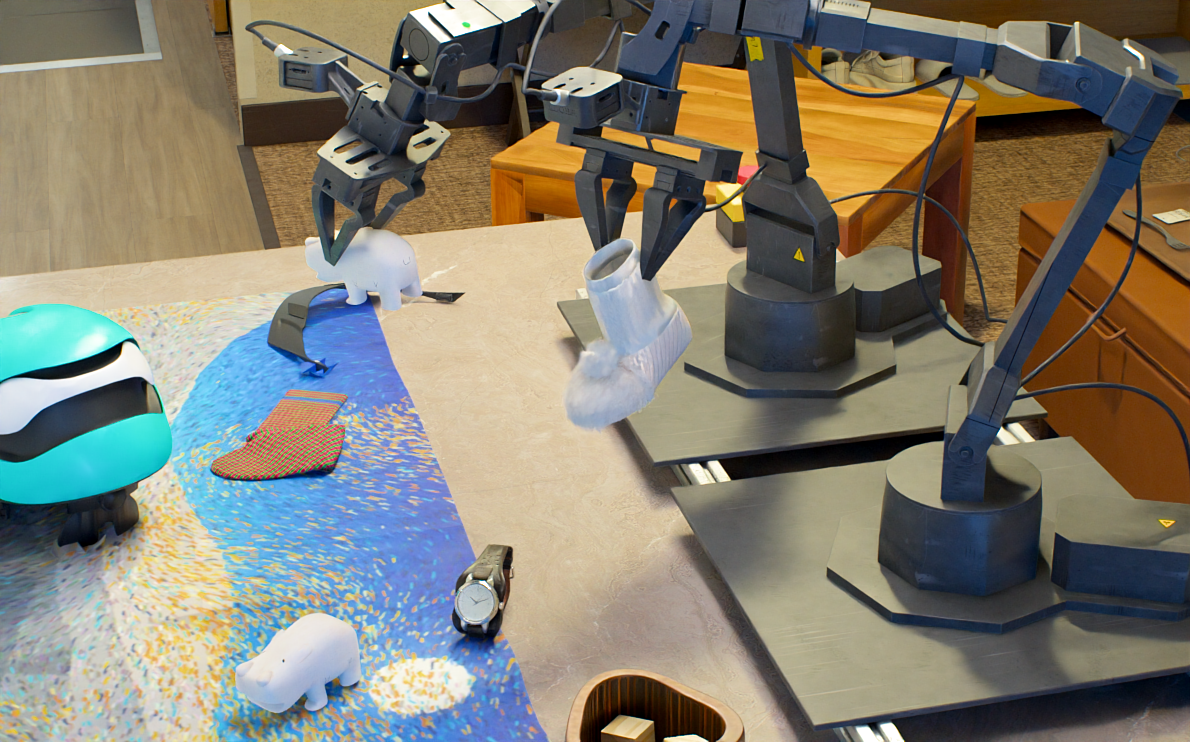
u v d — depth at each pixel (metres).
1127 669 1.644
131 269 2.492
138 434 1.858
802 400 2.073
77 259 4.677
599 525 1.934
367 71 5.325
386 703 1.682
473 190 5.023
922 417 2.037
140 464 1.858
